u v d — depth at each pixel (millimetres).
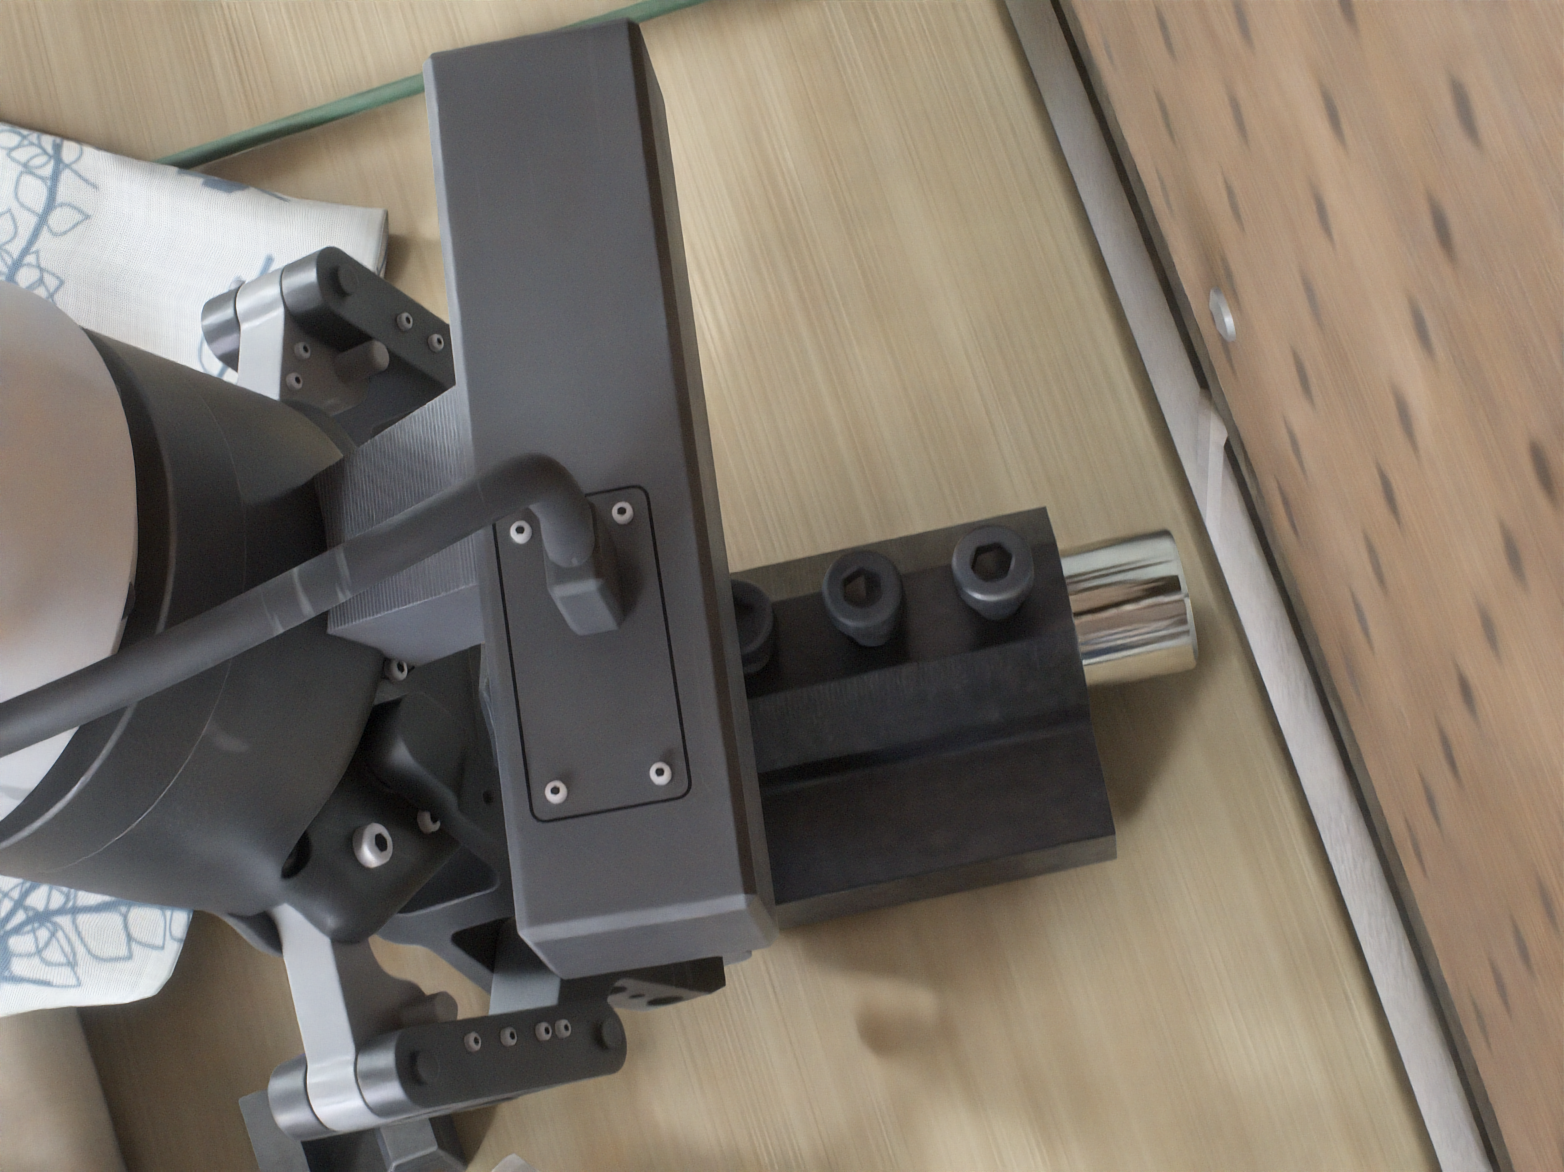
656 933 413
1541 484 302
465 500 375
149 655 370
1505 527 325
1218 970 572
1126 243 743
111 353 434
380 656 454
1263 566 699
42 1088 568
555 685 417
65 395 408
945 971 578
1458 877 419
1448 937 443
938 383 610
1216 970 573
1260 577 709
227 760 436
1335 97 337
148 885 453
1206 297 472
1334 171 350
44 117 647
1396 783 445
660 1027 580
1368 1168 559
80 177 620
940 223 619
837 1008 578
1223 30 387
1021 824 560
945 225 619
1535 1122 419
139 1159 583
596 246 435
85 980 564
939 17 632
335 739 450
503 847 497
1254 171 399
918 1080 573
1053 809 560
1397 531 384
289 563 439
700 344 617
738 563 604
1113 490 600
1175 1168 563
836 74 631
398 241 630
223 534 429
